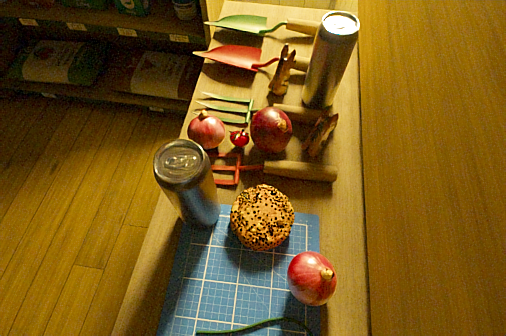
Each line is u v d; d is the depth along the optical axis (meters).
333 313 0.393
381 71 0.456
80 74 1.416
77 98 1.459
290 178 0.494
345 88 0.597
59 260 1.175
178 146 0.326
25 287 1.125
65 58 1.456
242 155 0.516
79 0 1.067
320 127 0.461
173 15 1.078
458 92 0.251
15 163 1.396
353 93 0.590
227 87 0.598
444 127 0.265
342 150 0.522
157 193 1.322
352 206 0.469
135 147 1.445
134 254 1.188
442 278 0.238
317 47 0.458
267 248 0.424
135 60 1.451
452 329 0.218
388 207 0.359
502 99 0.200
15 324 1.061
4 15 1.078
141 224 1.250
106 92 1.463
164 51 1.572
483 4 0.232
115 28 1.046
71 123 1.516
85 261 1.174
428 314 0.250
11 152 1.427
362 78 0.558
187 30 1.037
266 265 0.420
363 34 0.599
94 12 1.084
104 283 1.133
